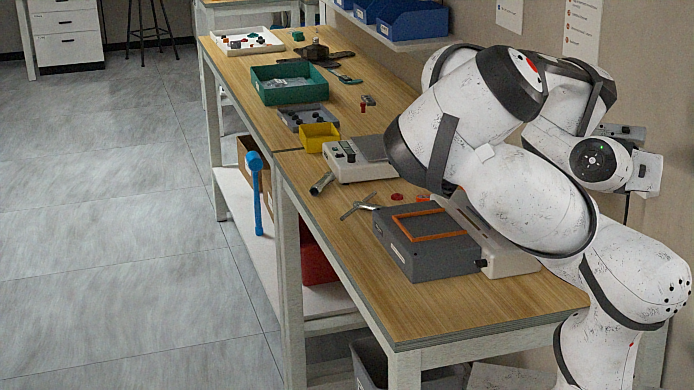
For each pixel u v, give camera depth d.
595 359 1.276
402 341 1.631
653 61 1.761
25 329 3.369
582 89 1.388
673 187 1.755
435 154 1.101
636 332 1.241
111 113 5.790
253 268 3.773
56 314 3.465
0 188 4.662
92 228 4.180
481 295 1.774
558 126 1.468
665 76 1.731
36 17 6.460
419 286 1.813
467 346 1.695
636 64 1.818
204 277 3.710
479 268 1.854
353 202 2.169
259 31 3.925
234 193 3.808
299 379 2.799
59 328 3.369
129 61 7.004
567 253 1.151
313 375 2.909
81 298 3.575
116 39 7.307
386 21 2.754
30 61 6.495
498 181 1.070
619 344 1.256
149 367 3.116
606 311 1.217
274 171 2.595
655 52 1.751
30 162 5.003
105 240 4.058
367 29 2.832
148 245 4.000
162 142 5.253
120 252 3.943
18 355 3.207
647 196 1.793
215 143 4.055
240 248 3.949
